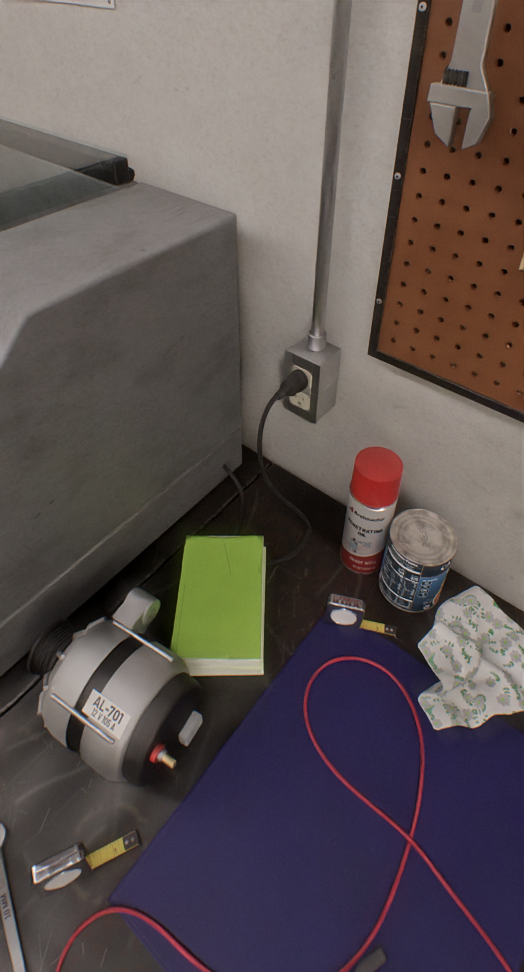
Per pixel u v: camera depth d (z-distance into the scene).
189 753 0.645
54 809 0.603
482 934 0.525
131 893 0.548
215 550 0.806
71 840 0.582
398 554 0.735
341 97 0.580
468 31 0.442
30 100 0.960
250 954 0.516
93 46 0.804
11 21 0.892
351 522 0.781
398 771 0.631
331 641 0.747
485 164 0.520
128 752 0.560
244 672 0.708
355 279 0.707
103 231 0.667
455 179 0.544
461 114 0.512
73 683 0.588
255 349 0.895
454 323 0.619
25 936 0.524
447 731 0.664
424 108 0.531
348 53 0.577
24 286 0.563
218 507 0.923
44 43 0.867
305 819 0.596
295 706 0.684
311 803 0.607
